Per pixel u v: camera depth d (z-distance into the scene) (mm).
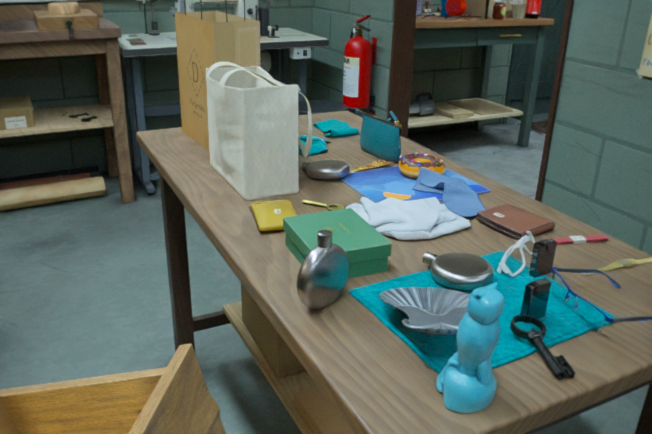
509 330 811
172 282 1770
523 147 4258
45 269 2505
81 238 2780
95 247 2700
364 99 3233
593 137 2073
